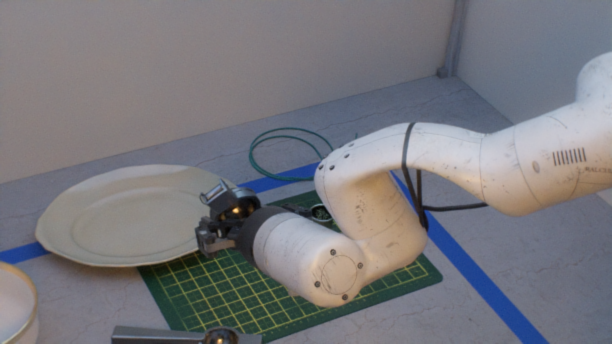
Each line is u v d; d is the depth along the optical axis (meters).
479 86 2.085
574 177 0.894
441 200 1.806
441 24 2.074
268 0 1.832
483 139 0.947
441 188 1.834
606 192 1.815
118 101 1.804
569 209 1.802
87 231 1.683
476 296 1.611
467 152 0.935
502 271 1.662
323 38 1.945
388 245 0.999
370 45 2.014
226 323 1.535
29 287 1.466
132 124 1.847
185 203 1.753
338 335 1.529
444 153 0.934
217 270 1.628
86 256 1.611
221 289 1.593
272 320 1.544
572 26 1.784
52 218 1.678
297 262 0.981
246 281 1.610
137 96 1.817
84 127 1.802
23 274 1.473
